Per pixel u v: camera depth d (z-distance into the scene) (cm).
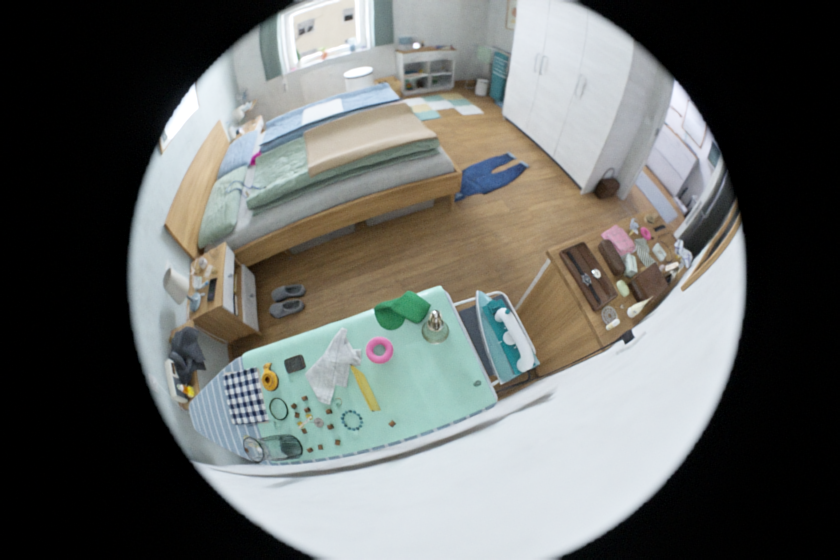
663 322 45.0
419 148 160.0
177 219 101.0
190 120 98.1
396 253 190.3
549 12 113.6
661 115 124.5
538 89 208.4
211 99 128.5
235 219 137.8
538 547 5.6
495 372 68.8
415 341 71.9
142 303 54.3
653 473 5.8
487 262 188.1
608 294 87.3
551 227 206.1
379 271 183.1
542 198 222.4
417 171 167.7
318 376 64.5
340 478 44.7
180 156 98.2
